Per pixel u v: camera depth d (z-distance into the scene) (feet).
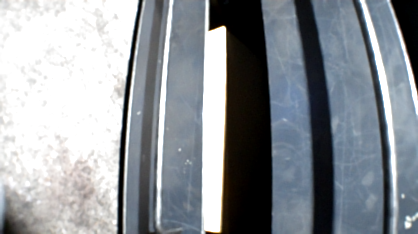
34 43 1.057
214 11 1.804
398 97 0.573
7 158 0.911
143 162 1.123
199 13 1.093
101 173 1.331
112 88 1.459
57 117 1.149
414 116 0.538
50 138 1.106
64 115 1.184
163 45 0.982
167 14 1.014
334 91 0.692
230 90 1.181
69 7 1.229
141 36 1.332
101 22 1.417
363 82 0.642
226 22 1.998
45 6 1.103
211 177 1.122
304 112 0.739
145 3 1.390
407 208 0.508
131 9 1.631
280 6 0.851
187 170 0.965
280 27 0.837
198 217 0.894
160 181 0.869
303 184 0.700
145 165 1.111
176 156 1.011
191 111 1.008
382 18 0.622
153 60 1.219
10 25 0.945
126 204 1.148
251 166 1.278
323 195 0.657
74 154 1.208
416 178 0.509
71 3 1.239
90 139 1.301
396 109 0.572
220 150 1.117
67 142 1.183
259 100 1.464
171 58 1.141
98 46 1.392
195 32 1.083
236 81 1.244
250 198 1.235
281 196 0.732
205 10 1.074
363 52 0.651
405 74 0.566
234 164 1.134
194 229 0.894
